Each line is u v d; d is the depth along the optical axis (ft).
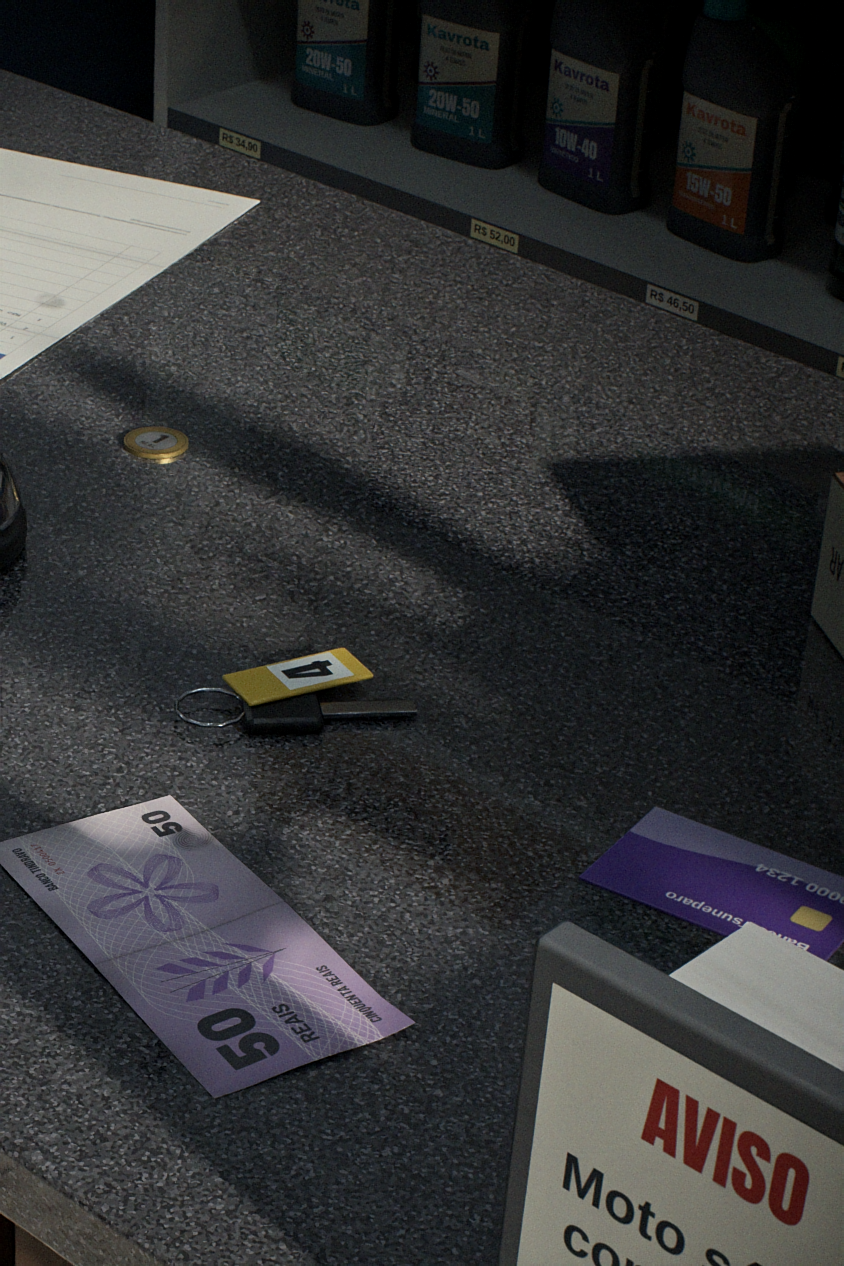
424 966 3.011
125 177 4.858
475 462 3.972
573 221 8.651
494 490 3.902
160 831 3.218
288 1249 2.653
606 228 8.607
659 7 8.865
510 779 3.306
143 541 3.782
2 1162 2.796
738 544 3.776
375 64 9.220
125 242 4.621
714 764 3.331
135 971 3.000
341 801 3.270
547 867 3.159
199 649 3.551
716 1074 2.110
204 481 3.924
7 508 3.691
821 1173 2.065
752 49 8.134
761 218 8.333
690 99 8.322
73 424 4.072
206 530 3.807
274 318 4.375
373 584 3.685
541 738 3.379
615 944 3.041
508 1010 2.948
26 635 3.581
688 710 3.430
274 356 4.260
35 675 3.502
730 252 8.401
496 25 8.745
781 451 4.005
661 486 3.913
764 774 3.313
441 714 3.423
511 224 8.626
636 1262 2.250
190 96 9.517
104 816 3.242
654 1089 2.163
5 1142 2.787
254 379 4.194
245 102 9.513
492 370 4.221
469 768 3.326
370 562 3.734
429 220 8.807
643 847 3.183
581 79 8.571
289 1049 2.888
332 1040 2.899
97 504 3.869
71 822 3.231
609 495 3.891
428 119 9.064
